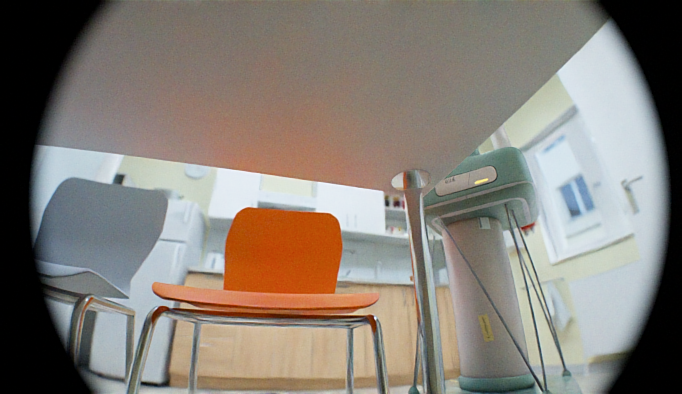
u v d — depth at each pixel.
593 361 1.850
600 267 1.966
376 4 0.291
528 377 0.565
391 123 0.462
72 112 0.408
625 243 1.796
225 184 2.818
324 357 2.162
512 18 0.297
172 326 1.968
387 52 0.346
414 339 2.426
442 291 2.713
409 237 0.554
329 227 1.017
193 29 0.308
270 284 0.849
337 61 0.358
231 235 0.930
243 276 0.850
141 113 0.427
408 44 0.335
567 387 0.493
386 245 3.402
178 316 0.506
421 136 0.491
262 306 0.457
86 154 2.077
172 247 2.127
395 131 0.480
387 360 2.283
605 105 1.478
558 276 2.323
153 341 1.807
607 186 2.069
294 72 0.372
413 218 0.560
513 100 0.412
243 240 0.931
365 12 0.299
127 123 0.446
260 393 1.897
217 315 0.518
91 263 0.687
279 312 0.684
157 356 1.774
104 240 0.748
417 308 0.491
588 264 2.069
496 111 0.434
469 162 0.718
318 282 0.880
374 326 0.517
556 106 2.524
